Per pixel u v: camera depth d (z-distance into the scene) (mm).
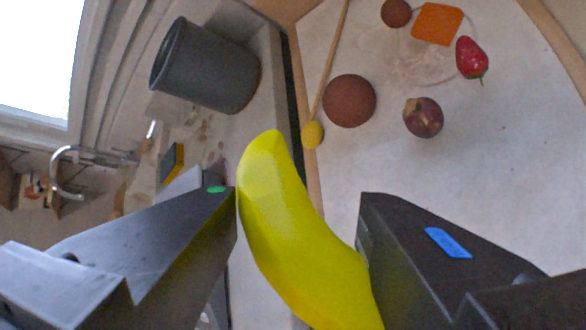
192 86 363
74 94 642
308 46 413
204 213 73
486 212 187
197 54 338
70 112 723
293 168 106
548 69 154
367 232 84
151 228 61
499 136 188
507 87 185
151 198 1171
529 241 152
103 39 422
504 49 188
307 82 397
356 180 300
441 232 61
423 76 256
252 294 334
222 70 371
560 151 143
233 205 99
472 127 209
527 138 167
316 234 83
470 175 204
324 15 399
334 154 332
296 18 449
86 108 631
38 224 1136
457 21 225
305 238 81
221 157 468
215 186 101
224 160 456
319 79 378
